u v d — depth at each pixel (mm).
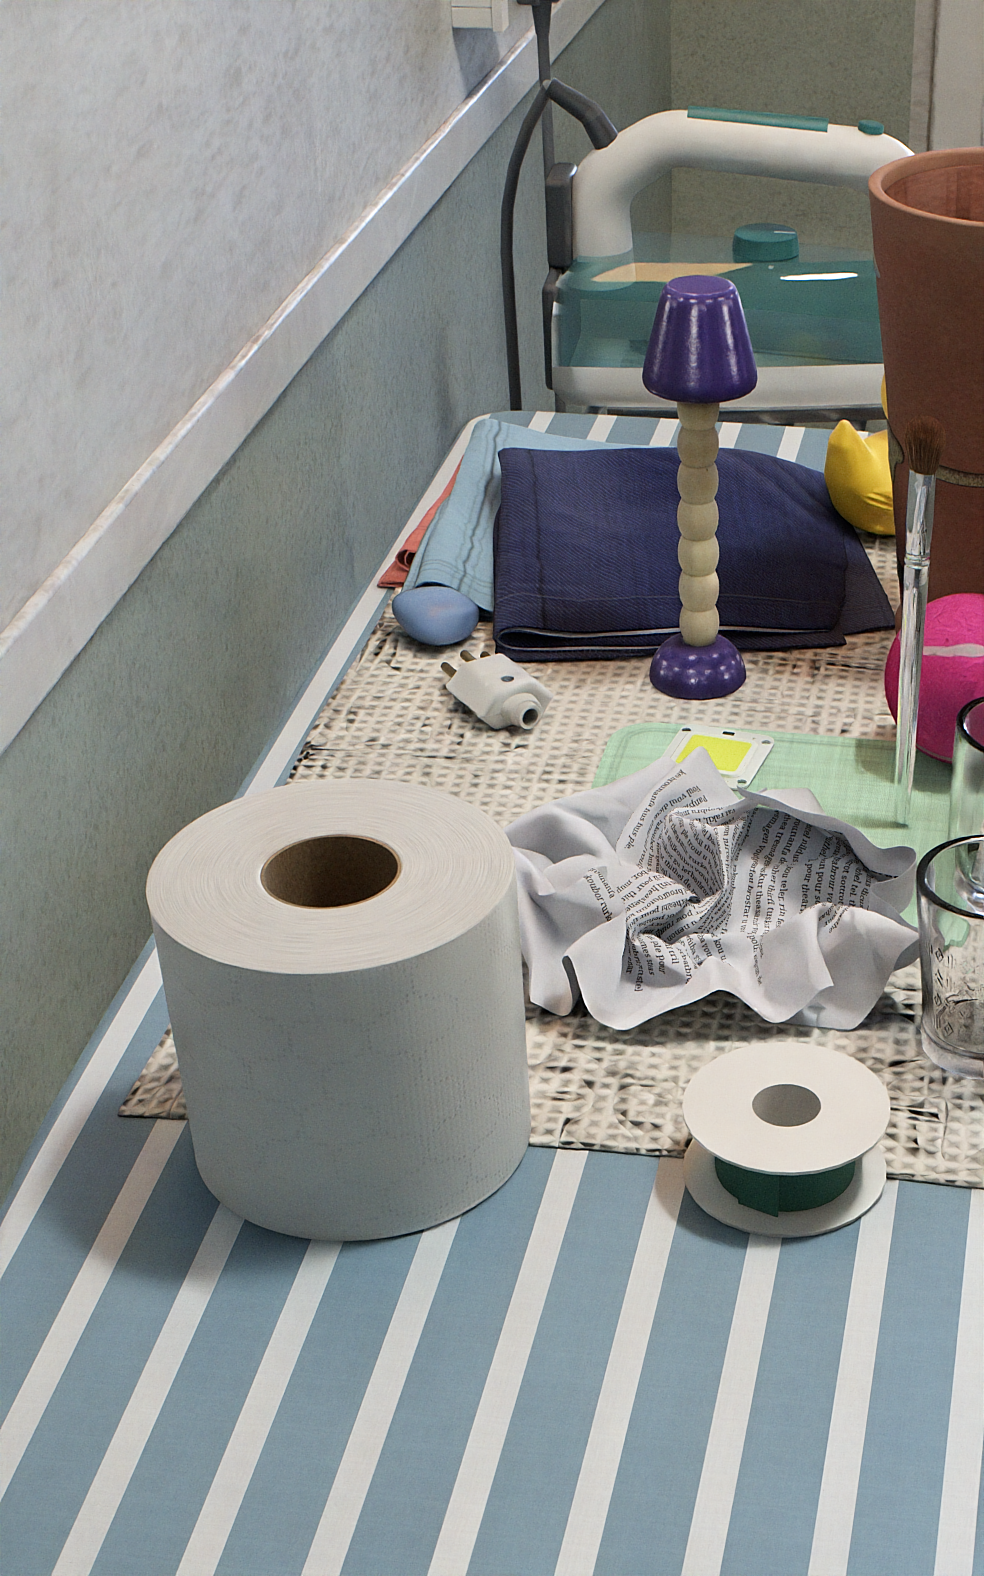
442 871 682
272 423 1058
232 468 1012
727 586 1013
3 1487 641
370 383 1206
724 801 871
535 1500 641
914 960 794
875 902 798
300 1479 645
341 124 1098
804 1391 674
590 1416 665
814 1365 681
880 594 1039
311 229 1076
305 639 1151
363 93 1125
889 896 806
